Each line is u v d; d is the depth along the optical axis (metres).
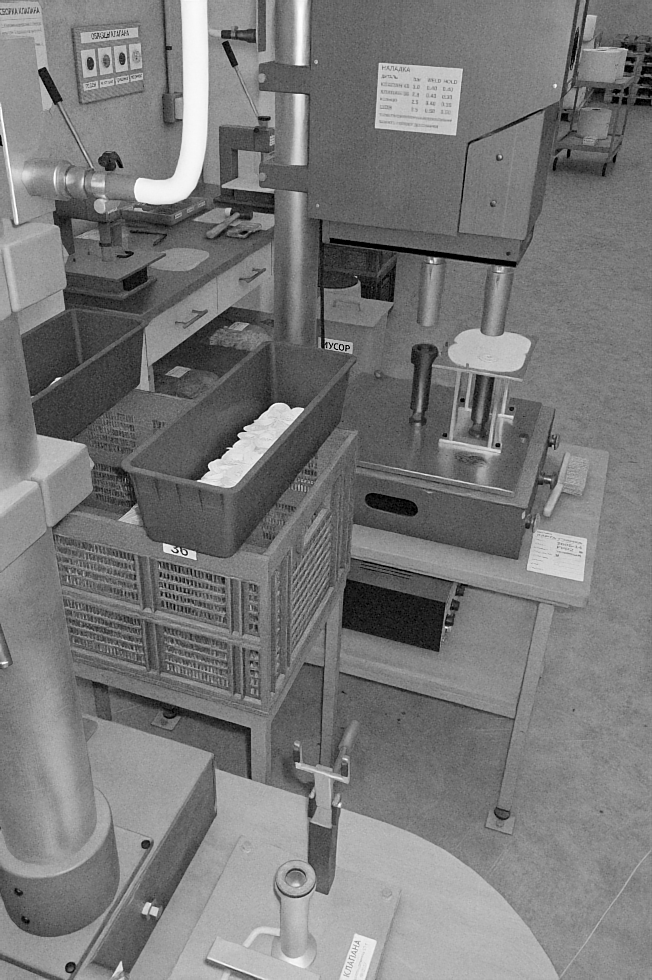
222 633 1.230
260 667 1.239
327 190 1.551
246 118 3.560
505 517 1.630
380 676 1.901
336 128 1.493
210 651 1.391
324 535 1.418
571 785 2.080
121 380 1.503
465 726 2.231
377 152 1.489
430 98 1.418
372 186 1.521
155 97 3.270
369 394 1.966
